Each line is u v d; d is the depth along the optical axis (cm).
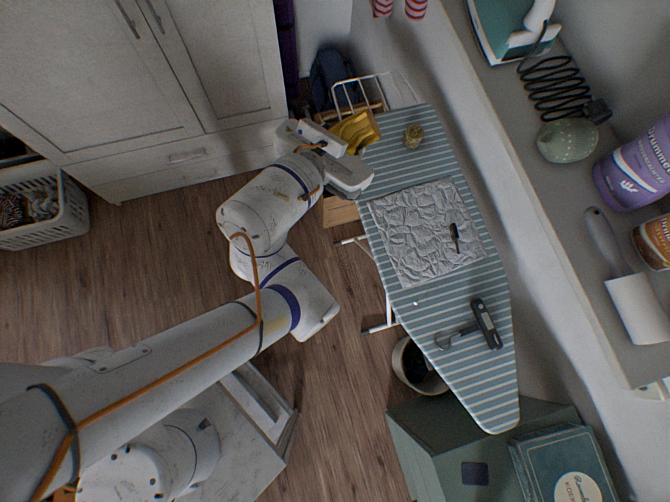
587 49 65.3
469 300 94.6
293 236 187.7
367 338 174.2
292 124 65.6
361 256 186.3
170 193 191.5
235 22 108.7
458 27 69.6
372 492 155.1
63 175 168.2
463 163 118.1
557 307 92.1
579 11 64.8
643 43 56.0
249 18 108.8
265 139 167.6
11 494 24.3
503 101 64.9
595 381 85.8
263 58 123.5
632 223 58.9
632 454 80.5
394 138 108.1
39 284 174.2
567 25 67.9
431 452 93.3
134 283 176.6
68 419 27.6
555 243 58.1
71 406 28.7
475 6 67.4
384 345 173.6
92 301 173.1
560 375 98.2
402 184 103.7
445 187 104.0
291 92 207.2
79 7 92.0
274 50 121.7
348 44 204.8
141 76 116.8
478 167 110.2
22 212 168.8
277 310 52.0
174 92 126.0
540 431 89.5
